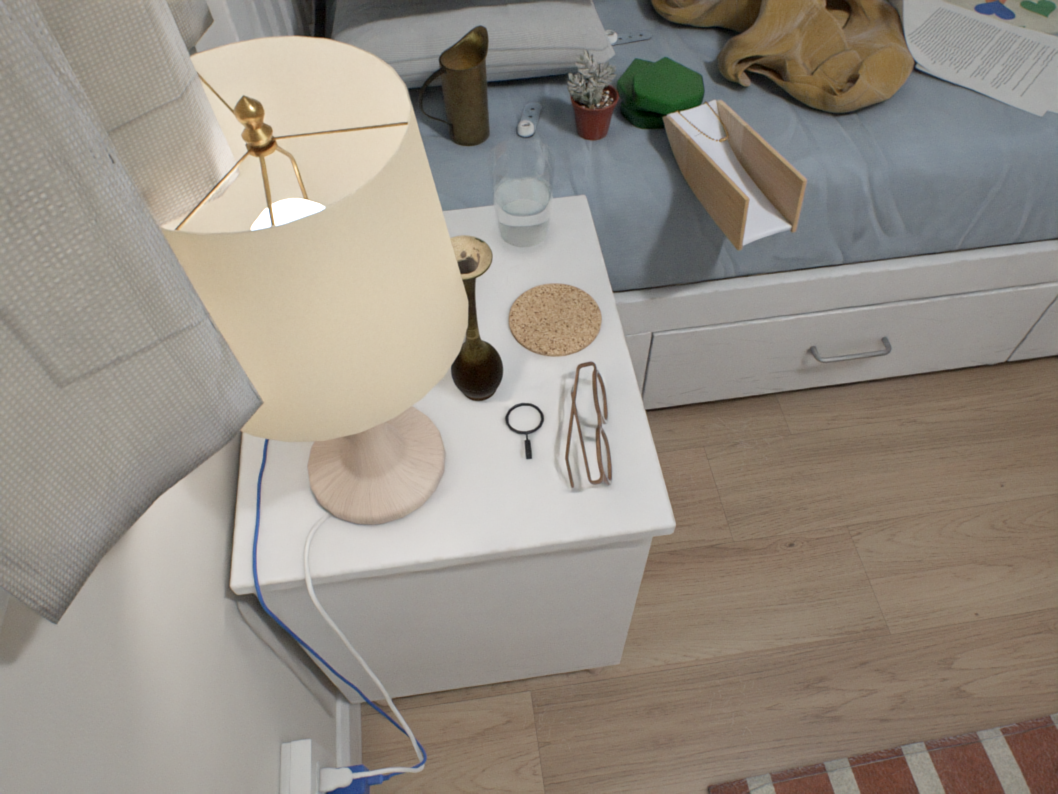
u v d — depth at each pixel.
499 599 0.817
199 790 0.594
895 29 1.133
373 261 0.424
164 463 0.309
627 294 1.172
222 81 0.490
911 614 1.223
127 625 0.517
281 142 0.545
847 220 1.102
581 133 1.063
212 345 0.300
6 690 0.384
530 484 0.722
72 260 0.240
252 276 0.397
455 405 0.775
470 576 0.755
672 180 1.024
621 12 1.253
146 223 0.254
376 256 0.424
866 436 1.412
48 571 0.277
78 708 0.445
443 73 0.986
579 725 1.144
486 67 1.081
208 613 0.661
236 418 0.328
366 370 0.471
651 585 1.264
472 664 0.995
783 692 1.162
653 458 0.734
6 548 0.257
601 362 0.801
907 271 1.196
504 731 1.142
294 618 0.782
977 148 1.047
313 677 0.974
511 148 1.061
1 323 0.234
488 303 0.851
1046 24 1.203
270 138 0.431
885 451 1.393
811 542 1.298
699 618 1.230
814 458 1.389
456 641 0.911
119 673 0.498
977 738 1.106
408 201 0.430
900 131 1.058
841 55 1.095
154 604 0.561
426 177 0.454
